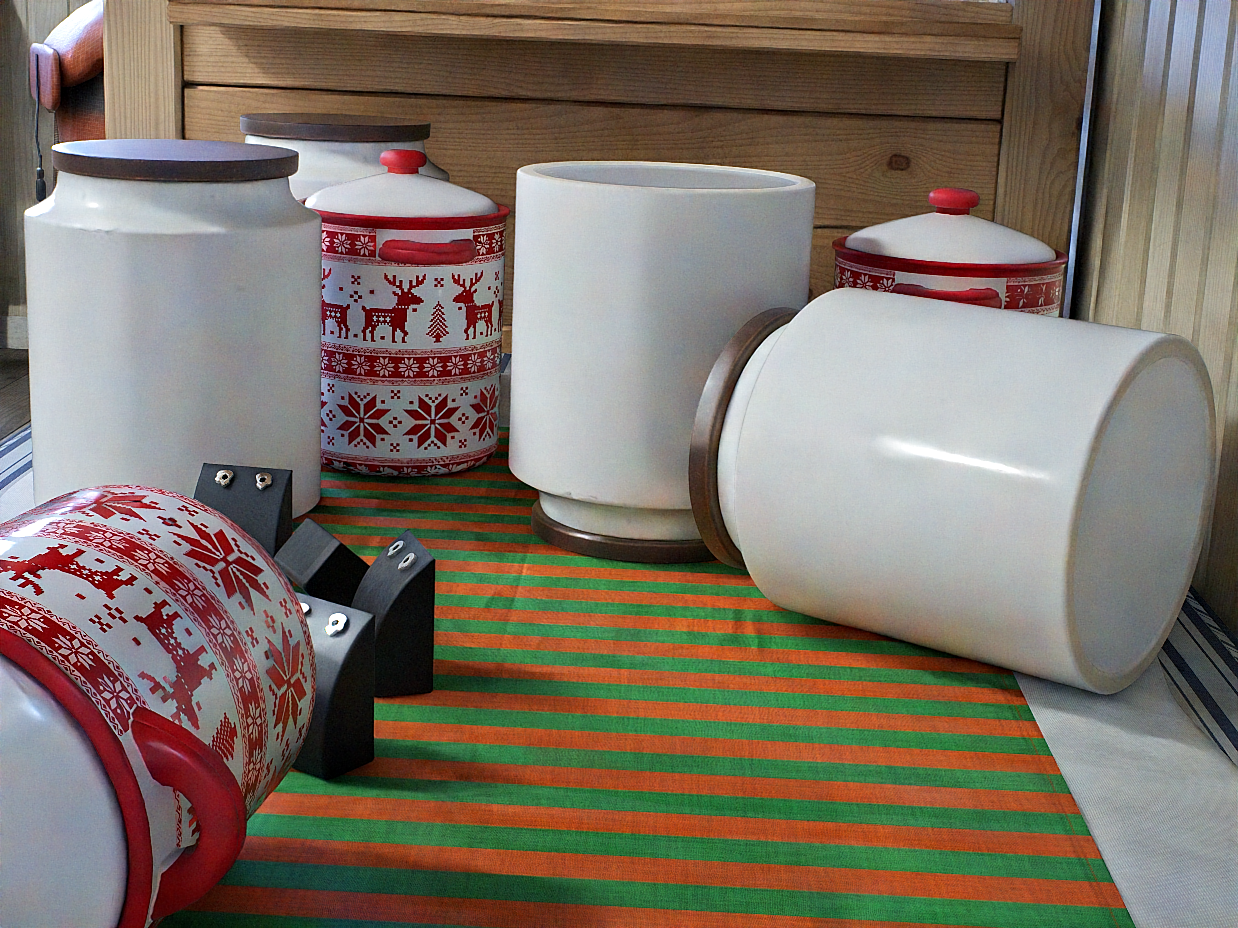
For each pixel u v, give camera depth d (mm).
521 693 896
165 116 1716
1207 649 1006
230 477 1018
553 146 1719
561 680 915
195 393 1101
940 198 1168
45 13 3831
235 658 632
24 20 3836
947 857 743
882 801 792
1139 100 1586
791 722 875
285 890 692
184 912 673
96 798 537
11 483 1225
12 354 3933
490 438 1306
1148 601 941
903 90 1696
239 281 1098
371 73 1709
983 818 780
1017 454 862
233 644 635
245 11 1559
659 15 1549
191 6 1560
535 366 1099
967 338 914
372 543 1125
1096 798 807
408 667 883
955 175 1713
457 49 1701
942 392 895
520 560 1104
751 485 946
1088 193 1748
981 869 734
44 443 1135
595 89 1705
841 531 919
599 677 921
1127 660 933
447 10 1553
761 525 949
